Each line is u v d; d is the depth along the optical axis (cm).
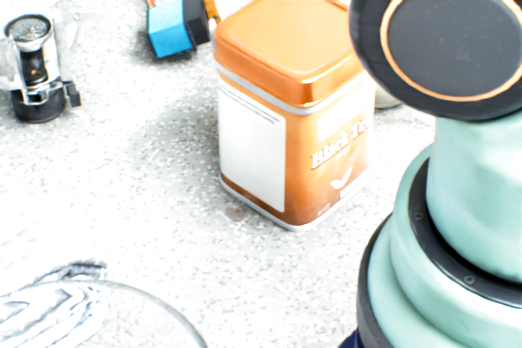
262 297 72.1
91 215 76.8
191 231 75.9
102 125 82.8
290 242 75.3
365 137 75.9
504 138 43.1
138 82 86.0
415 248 48.8
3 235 66.5
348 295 72.3
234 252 74.7
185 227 76.1
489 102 42.3
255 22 71.8
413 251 48.7
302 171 72.6
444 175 46.7
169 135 82.1
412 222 49.5
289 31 71.2
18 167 79.9
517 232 45.0
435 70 41.5
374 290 52.1
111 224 76.3
